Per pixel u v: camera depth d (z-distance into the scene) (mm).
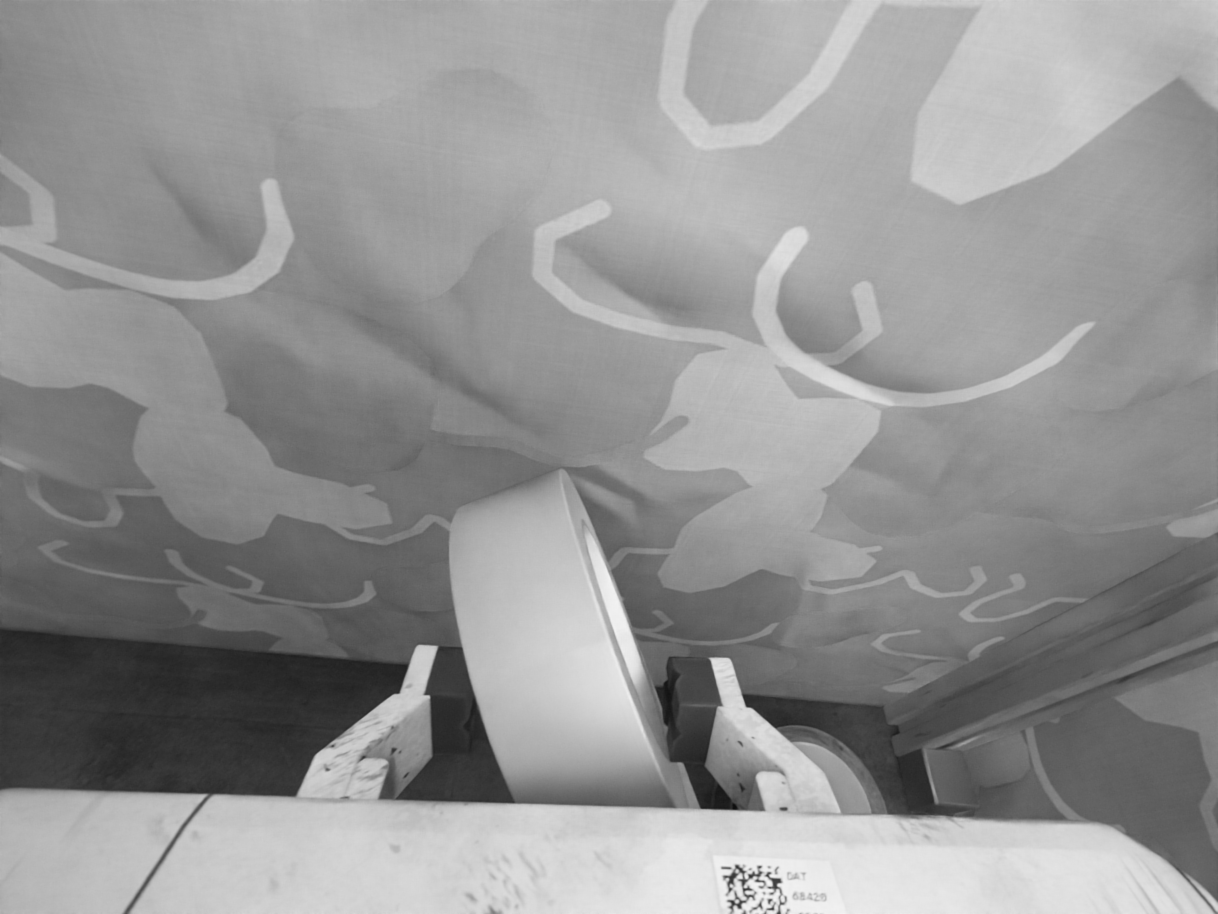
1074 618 374
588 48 147
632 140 164
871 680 491
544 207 180
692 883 93
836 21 142
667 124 161
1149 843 354
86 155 172
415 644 460
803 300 203
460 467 282
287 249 194
